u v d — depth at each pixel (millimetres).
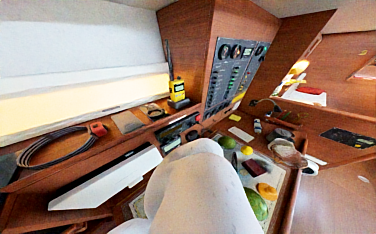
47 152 248
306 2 321
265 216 297
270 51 579
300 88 2060
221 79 423
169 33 351
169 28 339
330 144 614
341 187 954
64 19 242
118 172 272
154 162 378
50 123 299
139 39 357
